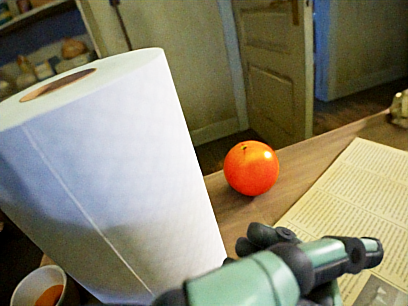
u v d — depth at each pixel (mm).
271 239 134
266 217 293
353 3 1739
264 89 1555
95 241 103
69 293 207
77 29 1367
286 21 1049
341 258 89
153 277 131
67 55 1260
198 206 148
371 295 181
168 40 1557
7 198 85
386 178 284
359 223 243
